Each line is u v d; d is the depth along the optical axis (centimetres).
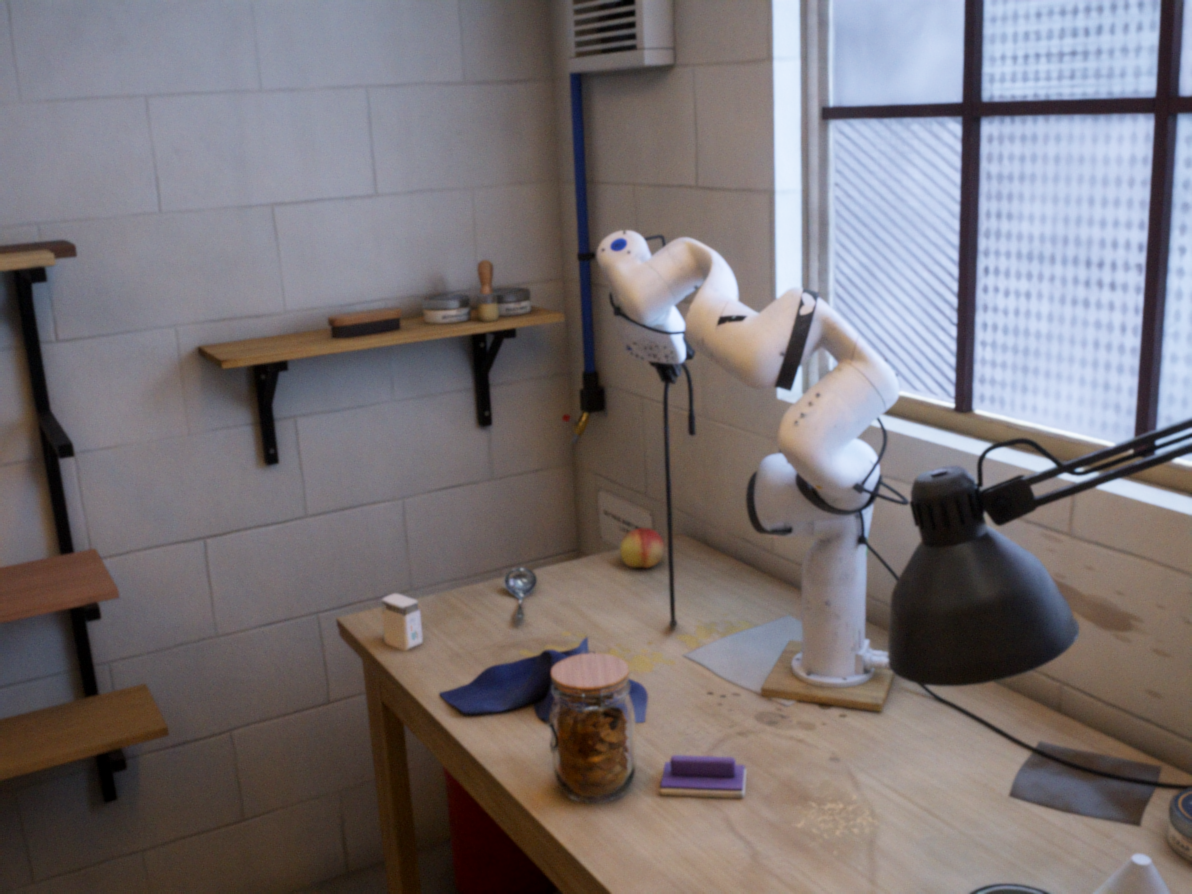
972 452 183.9
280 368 239.2
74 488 241.6
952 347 197.0
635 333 190.3
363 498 273.2
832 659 182.8
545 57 273.2
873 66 201.3
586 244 269.7
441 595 229.3
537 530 297.6
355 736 284.3
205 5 235.3
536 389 289.5
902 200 200.9
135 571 251.0
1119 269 167.2
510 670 194.1
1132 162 162.4
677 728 176.0
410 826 224.2
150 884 266.4
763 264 220.3
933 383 202.1
